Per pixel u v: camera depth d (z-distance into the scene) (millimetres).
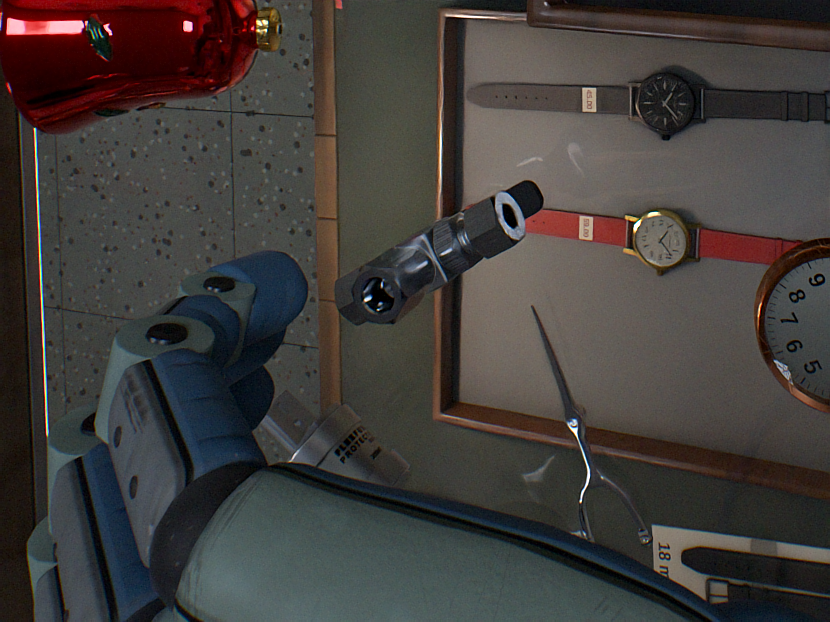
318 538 72
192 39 231
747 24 207
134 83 232
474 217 213
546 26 222
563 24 220
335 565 70
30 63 218
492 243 212
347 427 252
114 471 100
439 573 69
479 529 74
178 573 74
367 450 251
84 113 234
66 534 93
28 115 224
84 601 84
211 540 72
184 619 70
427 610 67
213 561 71
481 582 69
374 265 200
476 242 211
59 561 93
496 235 210
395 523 74
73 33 222
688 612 69
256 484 77
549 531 76
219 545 72
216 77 239
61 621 99
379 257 205
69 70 223
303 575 70
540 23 222
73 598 86
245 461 84
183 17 230
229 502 75
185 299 113
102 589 84
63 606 101
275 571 70
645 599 69
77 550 90
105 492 97
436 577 69
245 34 244
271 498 75
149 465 83
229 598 70
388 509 75
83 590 85
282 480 77
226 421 88
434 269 214
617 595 69
